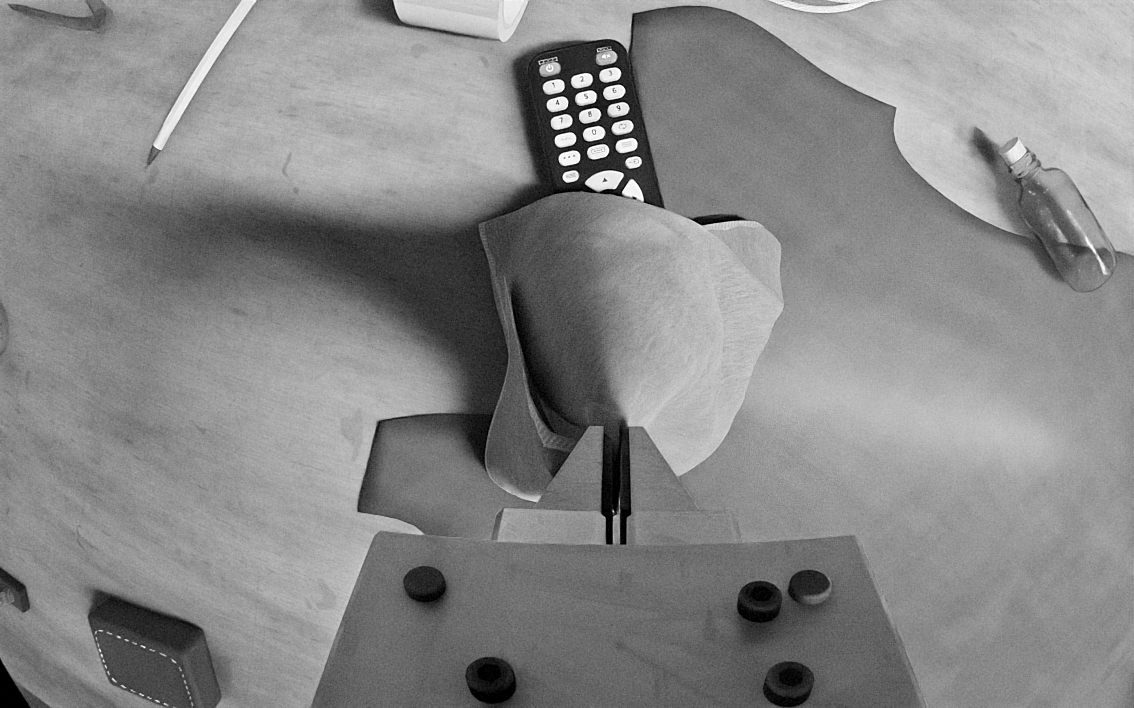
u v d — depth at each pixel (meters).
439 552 0.092
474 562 0.091
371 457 0.322
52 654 0.290
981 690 0.384
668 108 0.333
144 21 0.289
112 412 0.299
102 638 0.267
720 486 0.347
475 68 0.321
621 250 0.250
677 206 0.336
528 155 0.327
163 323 0.303
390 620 0.078
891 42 0.350
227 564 0.314
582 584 0.088
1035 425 0.373
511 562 0.091
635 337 0.197
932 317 0.358
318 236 0.315
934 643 0.374
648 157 0.313
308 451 0.319
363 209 0.318
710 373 0.246
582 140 0.308
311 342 0.317
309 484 0.320
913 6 0.350
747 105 0.338
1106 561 0.393
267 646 0.319
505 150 0.326
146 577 0.305
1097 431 0.382
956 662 0.378
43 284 0.287
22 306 0.284
